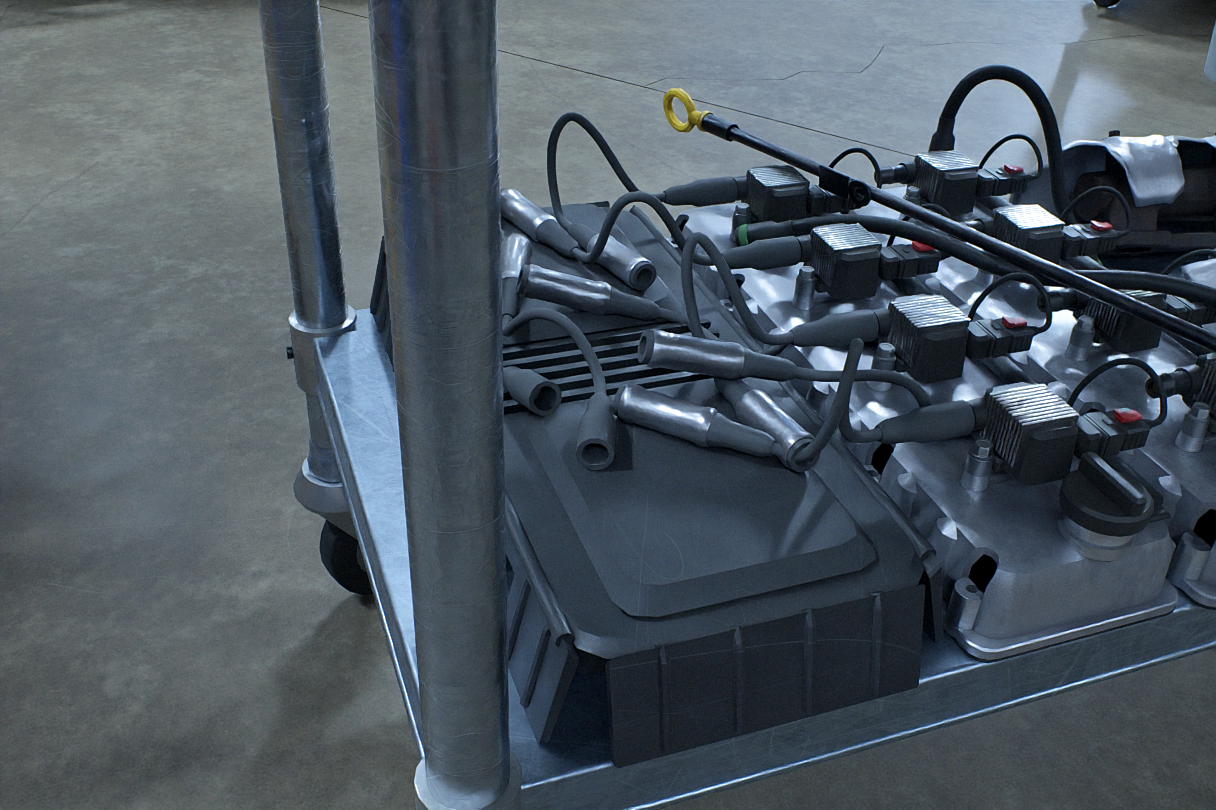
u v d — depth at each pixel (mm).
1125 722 1030
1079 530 666
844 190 929
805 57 2508
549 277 806
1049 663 694
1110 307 815
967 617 675
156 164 1935
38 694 1011
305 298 923
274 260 1675
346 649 1070
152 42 2445
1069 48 2642
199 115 2118
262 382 1420
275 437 1330
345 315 947
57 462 1278
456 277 414
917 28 2716
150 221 1763
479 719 540
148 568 1147
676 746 609
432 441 453
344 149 2011
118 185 1864
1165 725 1029
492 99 392
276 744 979
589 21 2661
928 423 692
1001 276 843
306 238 893
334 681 1038
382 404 862
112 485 1249
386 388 879
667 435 708
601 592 616
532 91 2275
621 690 586
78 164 1925
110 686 1022
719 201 963
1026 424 674
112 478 1259
